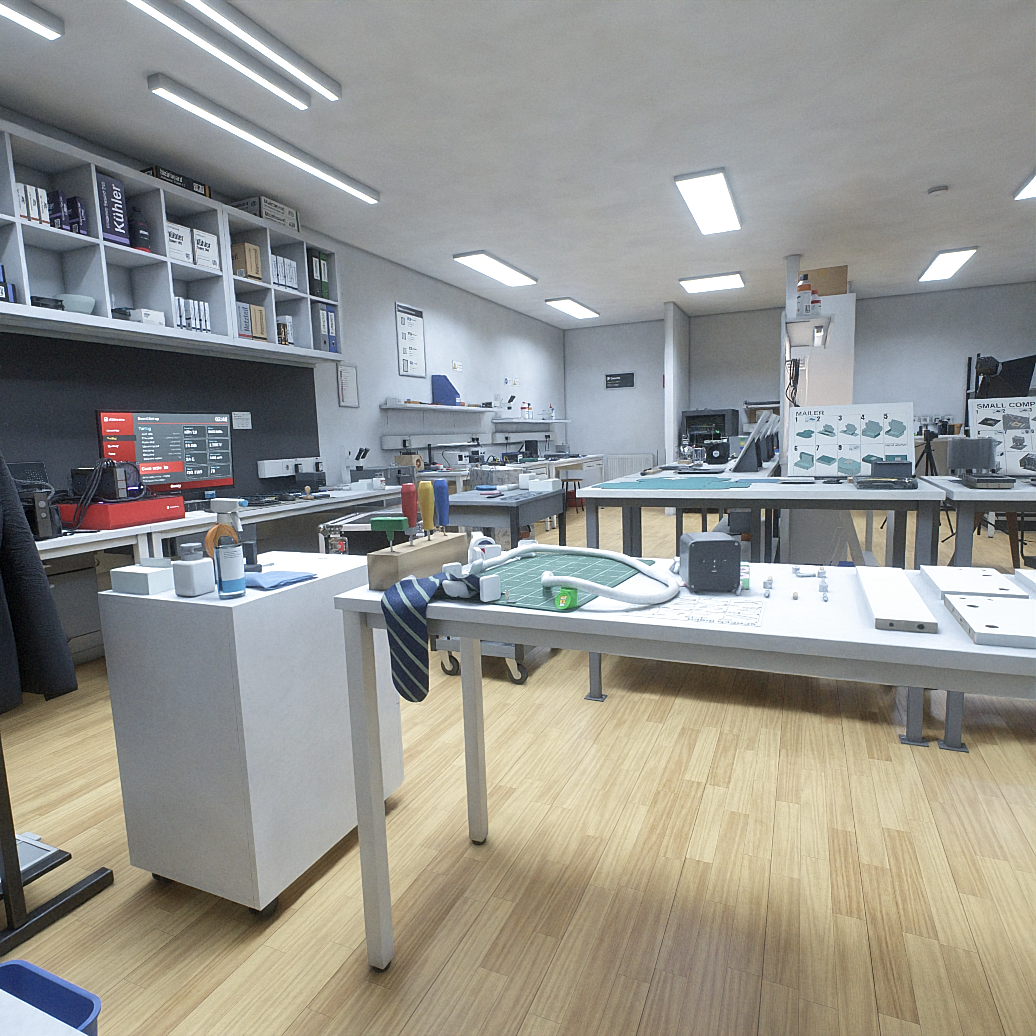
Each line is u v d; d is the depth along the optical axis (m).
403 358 5.788
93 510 2.626
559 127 3.258
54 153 2.847
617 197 4.258
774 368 8.501
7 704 1.298
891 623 0.903
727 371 8.740
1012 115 3.295
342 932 1.411
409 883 1.559
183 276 3.628
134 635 1.446
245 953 1.362
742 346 8.623
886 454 2.486
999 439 2.357
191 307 3.461
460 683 2.814
